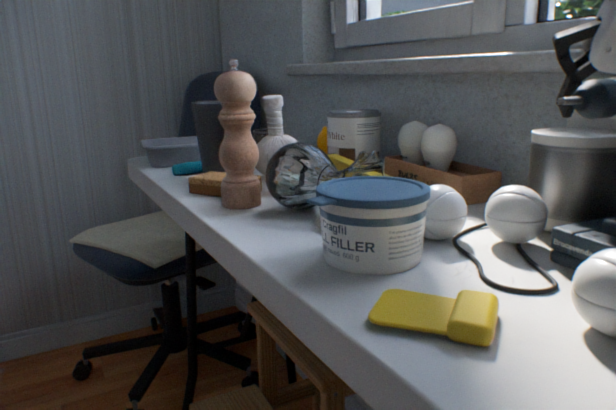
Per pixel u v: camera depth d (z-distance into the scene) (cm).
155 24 179.4
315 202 49.0
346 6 129.3
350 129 97.2
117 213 186.0
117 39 174.6
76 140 174.8
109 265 137.3
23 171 169.1
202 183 85.3
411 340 38.2
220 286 211.1
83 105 173.7
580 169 56.6
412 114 101.2
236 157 74.2
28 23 161.7
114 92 177.5
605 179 56.6
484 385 32.6
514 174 81.4
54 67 167.4
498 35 92.1
